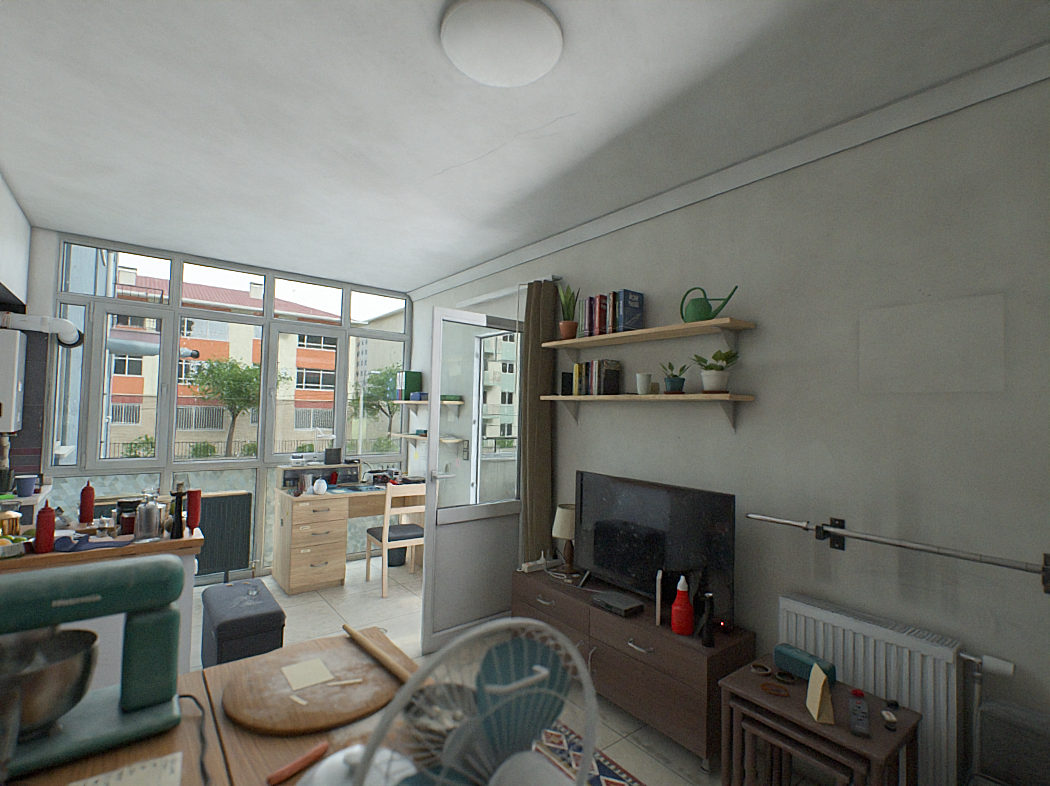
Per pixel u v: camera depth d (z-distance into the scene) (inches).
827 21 57.88
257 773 35.03
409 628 130.14
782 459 85.30
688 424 99.95
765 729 65.43
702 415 97.59
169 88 73.42
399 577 169.02
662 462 104.45
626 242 114.65
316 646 52.37
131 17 60.00
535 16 56.42
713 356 87.31
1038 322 61.79
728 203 95.11
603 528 106.70
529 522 126.91
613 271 117.42
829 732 58.86
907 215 72.80
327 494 156.82
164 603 40.42
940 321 69.32
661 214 107.13
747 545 89.47
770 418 87.19
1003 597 63.23
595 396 108.37
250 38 62.95
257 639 94.59
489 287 158.53
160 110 79.04
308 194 109.11
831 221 80.79
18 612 35.08
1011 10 55.67
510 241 136.08
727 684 68.83
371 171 97.69
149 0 57.39
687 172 94.79
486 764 26.81
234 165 96.68
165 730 38.58
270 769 35.46
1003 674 60.14
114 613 38.57
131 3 57.89
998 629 63.47
